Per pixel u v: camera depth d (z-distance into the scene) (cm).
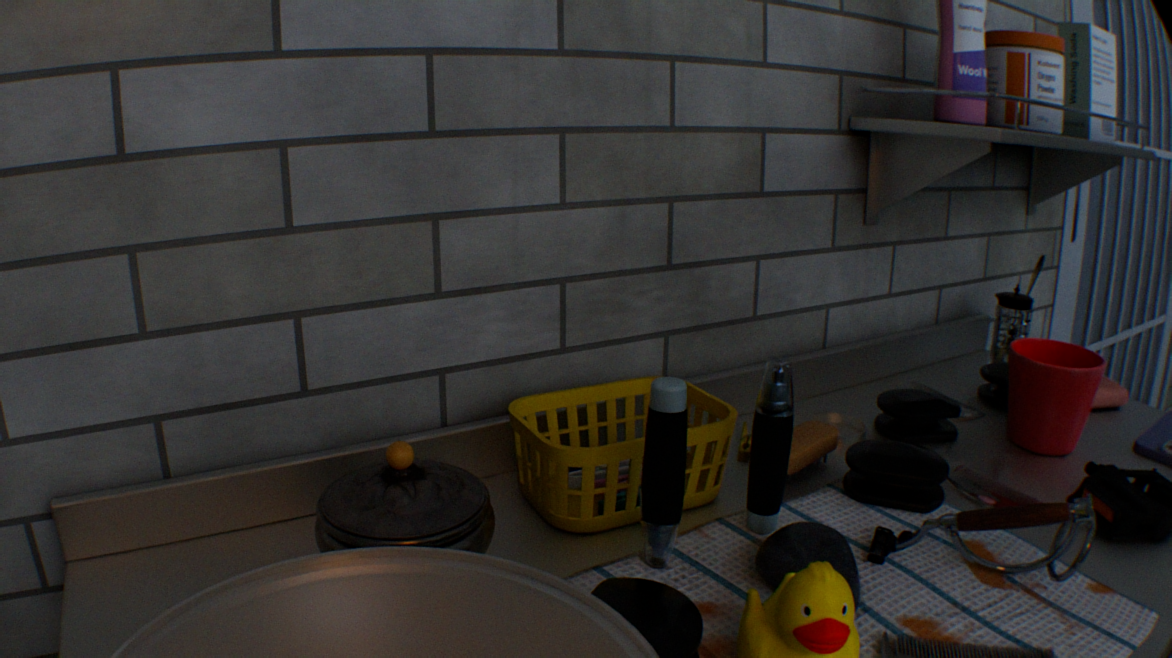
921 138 73.3
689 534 56.5
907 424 71.2
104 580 51.8
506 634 38.3
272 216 55.4
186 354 55.4
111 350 53.0
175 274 53.6
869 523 56.2
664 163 68.3
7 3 43.5
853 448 61.6
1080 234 109.0
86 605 48.7
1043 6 89.3
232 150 52.9
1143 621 38.8
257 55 51.8
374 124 56.7
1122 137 112.1
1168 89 122.5
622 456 55.5
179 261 53.4
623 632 33.9
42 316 50.2
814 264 79.8
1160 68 117.3
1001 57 73.1
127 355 53.6
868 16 74.5
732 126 70.4
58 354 51.4
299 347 58.9
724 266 74.4
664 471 49.2
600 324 70.0
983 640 41.2
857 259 82.7
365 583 40.0
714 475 59.9
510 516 60.7
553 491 63.9
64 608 48.3
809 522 51.5
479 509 50.2
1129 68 110.2
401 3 54.9
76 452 53.7
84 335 51.9
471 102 59.3
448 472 52.8
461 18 57.1
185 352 55.3
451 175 60.3
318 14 52.7
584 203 66.0
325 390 60.8
